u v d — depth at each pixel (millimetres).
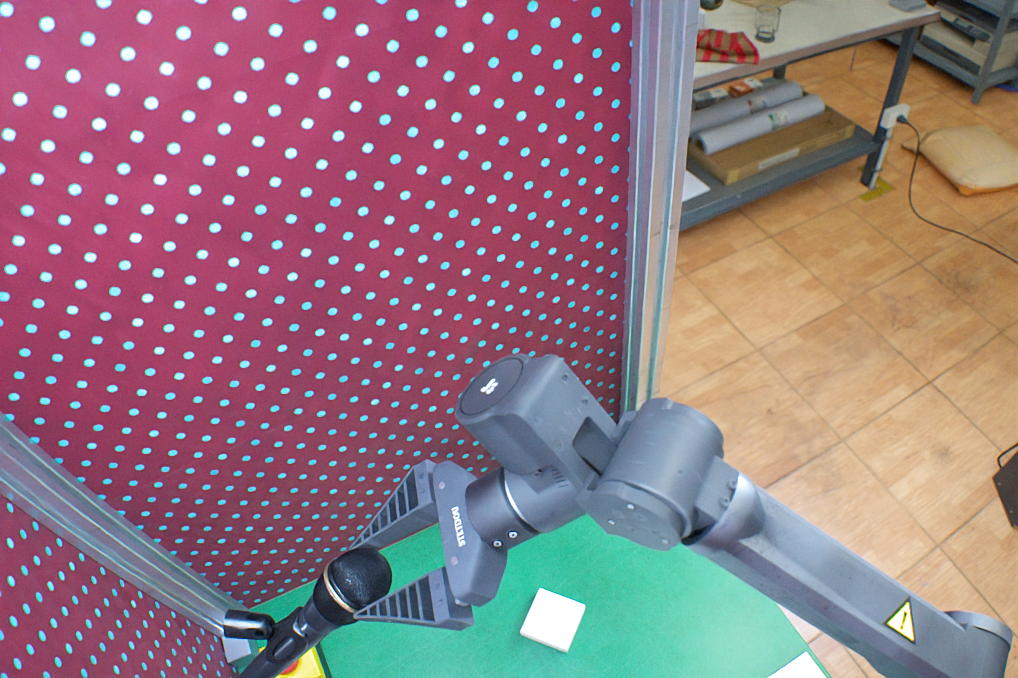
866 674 1386
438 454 817
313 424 668
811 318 2138
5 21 305
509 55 493
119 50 353
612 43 530
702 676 768
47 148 366
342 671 797
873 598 358
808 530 367
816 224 2449
